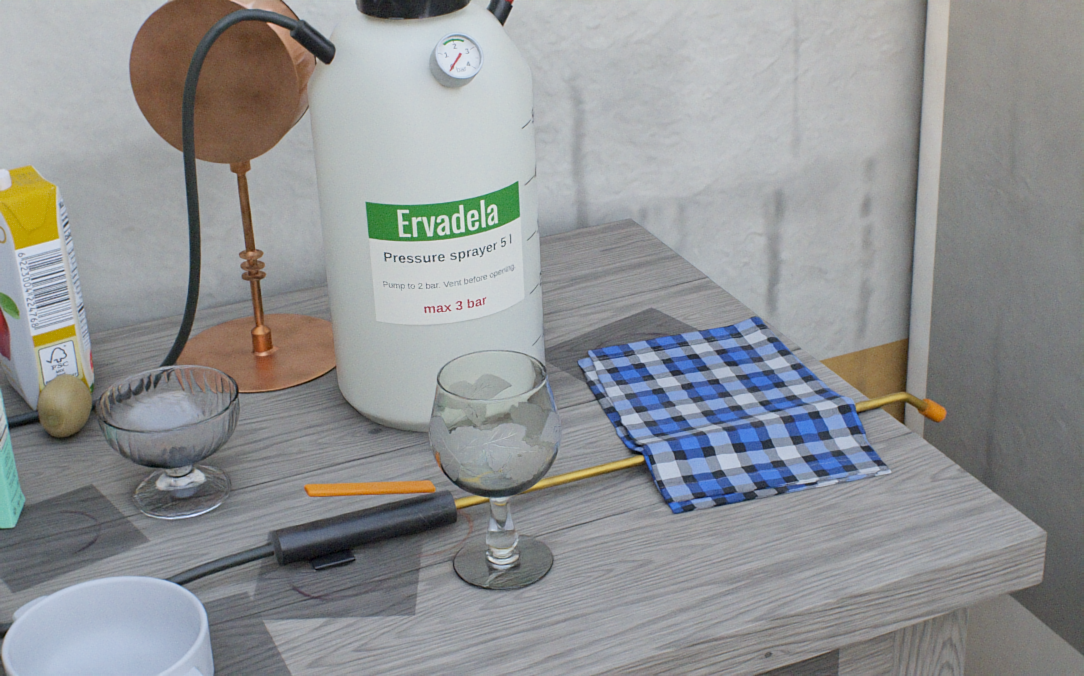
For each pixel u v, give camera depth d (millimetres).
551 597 1213
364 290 1375
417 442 1411
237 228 1666
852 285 1993
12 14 1503
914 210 1986
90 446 1427
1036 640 1925
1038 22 1693
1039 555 1263
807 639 1202
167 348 1580
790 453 1360
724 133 1842
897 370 2072
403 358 1388
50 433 1427
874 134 1921
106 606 1156
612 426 1420
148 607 1156
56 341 1460
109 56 1551
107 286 1637
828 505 1301
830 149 1905
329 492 1244
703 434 1369
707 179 1857
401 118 1296
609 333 1567
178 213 1636
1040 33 1694
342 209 1355
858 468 1337
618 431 1409
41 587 1250
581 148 1781
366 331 1393
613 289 1649
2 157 1549
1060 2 1657
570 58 1735
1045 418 1823
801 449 1365
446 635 1179
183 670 1071
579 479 1332
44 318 1447
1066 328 1758
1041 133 1726
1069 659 1876
